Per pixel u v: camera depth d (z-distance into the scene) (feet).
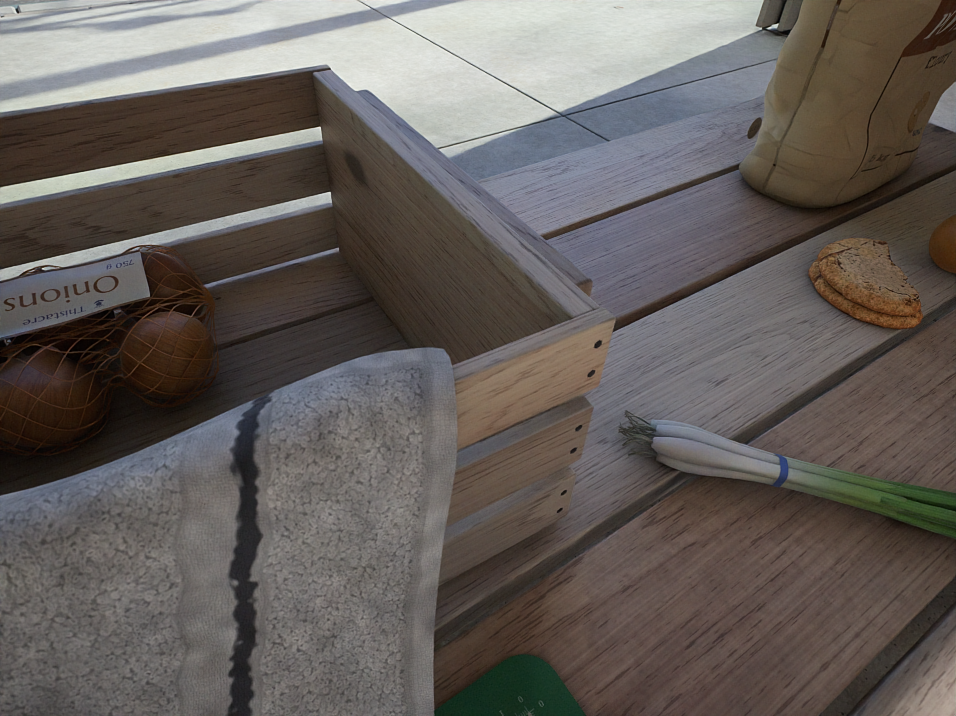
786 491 1.150
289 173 1.423
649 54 4.919
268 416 0.588
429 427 0.616
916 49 1.620
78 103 1.142
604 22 5.524
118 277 1.185
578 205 1.900
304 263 1.587
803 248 1.758
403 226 1.141
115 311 1.468
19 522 0.495
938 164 2.171
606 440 1.226
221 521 0.548
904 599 1.005
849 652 0.941
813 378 1.373
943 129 2.394
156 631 0.555
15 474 1.096
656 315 1.518
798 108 1.771
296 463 0.571
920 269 1.697
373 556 0.636
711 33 5.367
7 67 4.265
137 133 1.212
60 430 1.051
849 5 1.573
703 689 0.895
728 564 1.039
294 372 1.300
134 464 0.548
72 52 4.526
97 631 0.526
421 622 0.685
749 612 0.980
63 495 0.516
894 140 1.808
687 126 2.358
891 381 1.372
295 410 0.591
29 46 4.582
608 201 1.923
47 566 0.493
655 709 0.874
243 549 0.565
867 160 1.810
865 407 1.312
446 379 0.637
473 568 1.020
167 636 0.563
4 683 0.504
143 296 1.151
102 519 0.509
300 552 0.596
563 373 0.754
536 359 0.704
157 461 0.545
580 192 1.960
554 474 0.963
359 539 0.620
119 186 1.254
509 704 0.864
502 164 3.463
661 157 2.158
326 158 1.432
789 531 1.088
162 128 1.229
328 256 1.613
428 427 0.616
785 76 1.757
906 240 1.804
